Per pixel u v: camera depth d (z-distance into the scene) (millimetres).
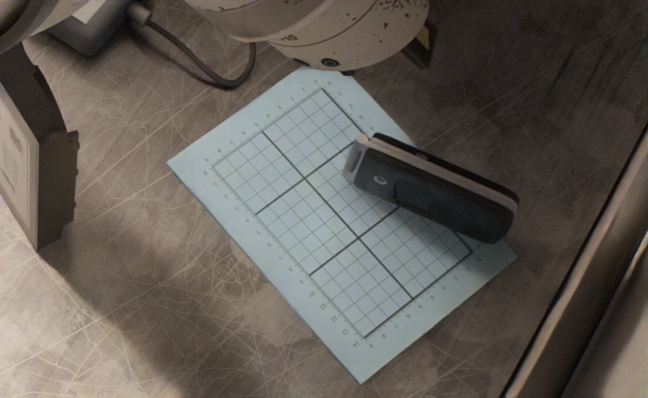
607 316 701
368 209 1015
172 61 1057
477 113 1046
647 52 1065
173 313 991
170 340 985
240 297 996
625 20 1074
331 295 993
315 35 647
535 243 1012
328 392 974
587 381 644
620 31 1071
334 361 981
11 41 512
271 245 1005
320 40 649
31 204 954
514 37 1068
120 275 1000
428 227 1011
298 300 992
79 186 1022
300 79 1049
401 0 639
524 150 1036
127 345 983
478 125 1042
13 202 997
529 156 1035
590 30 1071
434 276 999
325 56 660
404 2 640
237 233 1008
